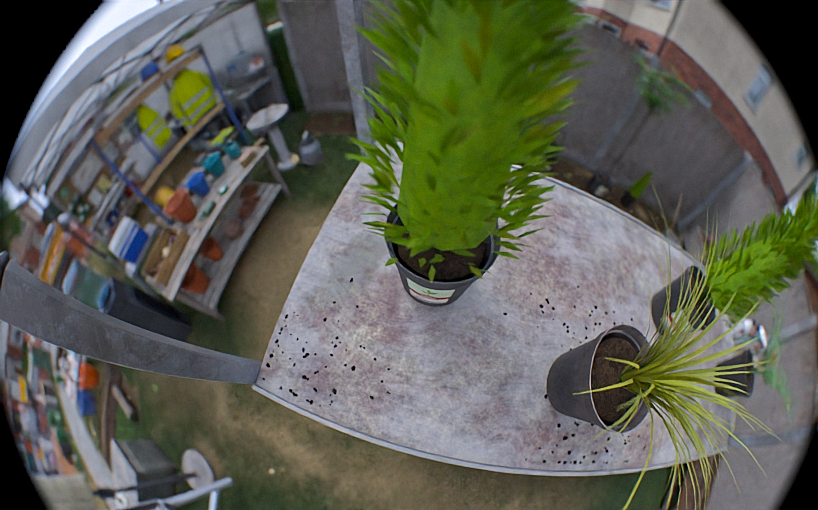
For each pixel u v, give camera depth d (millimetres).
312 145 2090
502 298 358
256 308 1743
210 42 1303
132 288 1078
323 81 2307
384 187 153
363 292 360
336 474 1336
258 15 1129
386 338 337
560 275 373
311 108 2749
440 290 268
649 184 2074
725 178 1079
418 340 336
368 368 322
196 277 1422
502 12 52
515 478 1323
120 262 1973
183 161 2681
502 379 316
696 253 1523
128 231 1191
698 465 750
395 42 69
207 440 1330
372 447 1426
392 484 1328
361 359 326
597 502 1150
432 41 77
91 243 2092
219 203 1394
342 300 356
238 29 1261
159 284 1166
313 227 2018
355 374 319
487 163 131
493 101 95
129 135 1581
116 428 1128
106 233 1705
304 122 2704
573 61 1319
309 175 2258
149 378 1456
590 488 1216
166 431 1298
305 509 1209
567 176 2336
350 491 1292
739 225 980
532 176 140
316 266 376
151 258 1138
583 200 440
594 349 213
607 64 1142
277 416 1465
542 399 304
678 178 1690
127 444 851
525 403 303
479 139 116
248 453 1348
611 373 213
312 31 1582
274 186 1986
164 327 1348
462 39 52
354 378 317
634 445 261
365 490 1303
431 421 297
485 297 359
